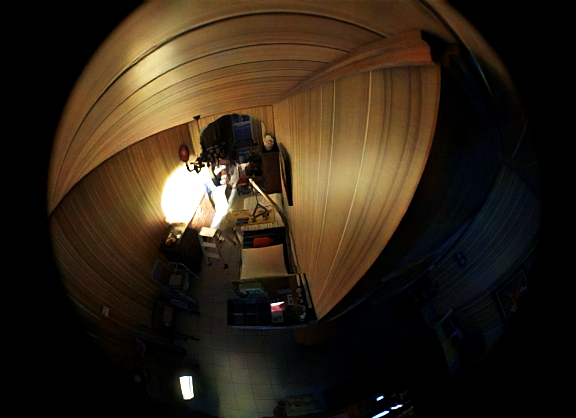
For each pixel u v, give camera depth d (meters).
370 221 0.262
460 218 0.385
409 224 0.189
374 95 0.175
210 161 1.976
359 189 0.291
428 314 1.096
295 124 0.853
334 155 0.389
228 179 5.273
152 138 1.675
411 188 0.153
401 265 0.381
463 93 0.059
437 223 0.262
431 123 0.098
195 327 1.405
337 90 0.283
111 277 0.524
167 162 2.257
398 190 0.179
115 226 0.840
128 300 0.647
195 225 2.618
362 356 1.105
